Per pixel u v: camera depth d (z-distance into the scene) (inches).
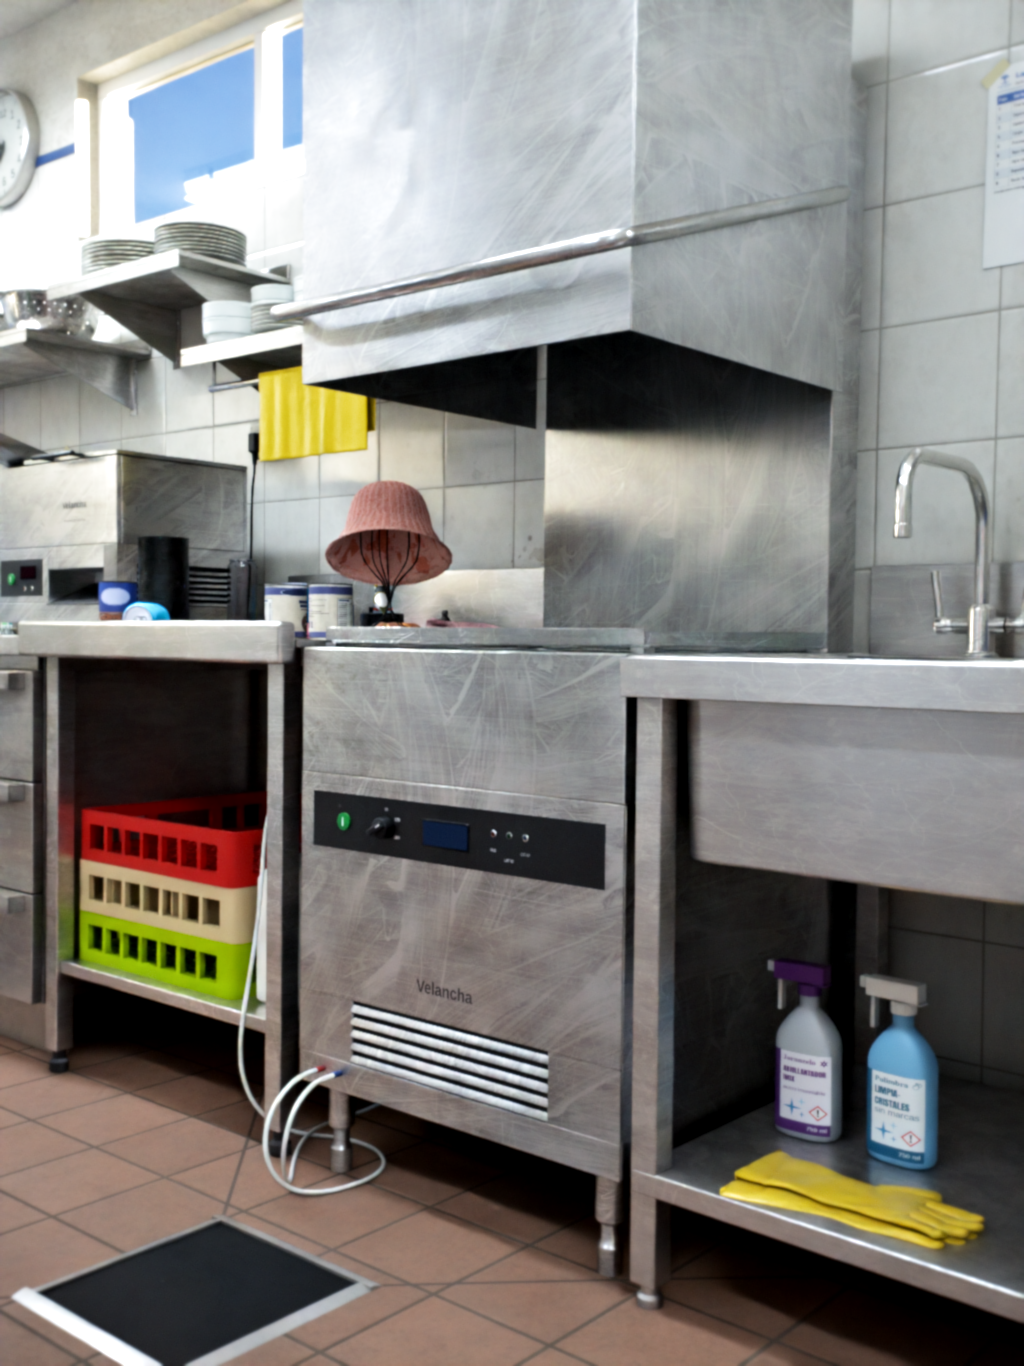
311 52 87.29
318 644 91.04
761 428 93.53
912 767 63.24
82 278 130.07
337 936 87.59
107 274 127.44
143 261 123.81
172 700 120.72
